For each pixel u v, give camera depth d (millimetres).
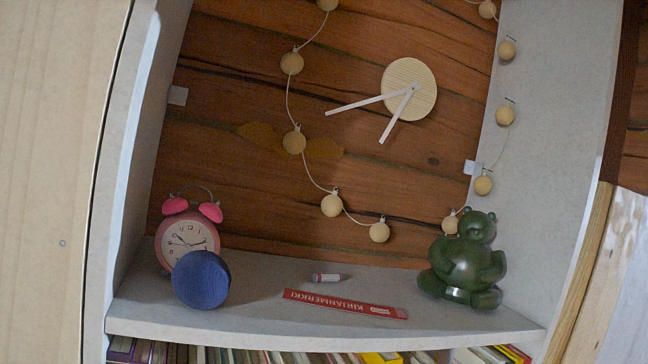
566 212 530
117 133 292
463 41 742
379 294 562
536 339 509
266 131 641
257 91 627
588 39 522
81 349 308
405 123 723
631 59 796
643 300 956
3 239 268
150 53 321
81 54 270
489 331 476
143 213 528
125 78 287
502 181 682
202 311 378
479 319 520
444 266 579
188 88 590
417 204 759
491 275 552
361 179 710
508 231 644
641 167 750
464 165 759
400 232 757
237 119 630
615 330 918
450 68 740
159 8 303
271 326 384
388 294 570
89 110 279
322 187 686
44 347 289
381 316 468
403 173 743
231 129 635
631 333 964
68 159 279
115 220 315
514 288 601
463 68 749
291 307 447
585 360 882
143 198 500
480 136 765
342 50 678
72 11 262
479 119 783
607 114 489
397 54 700
